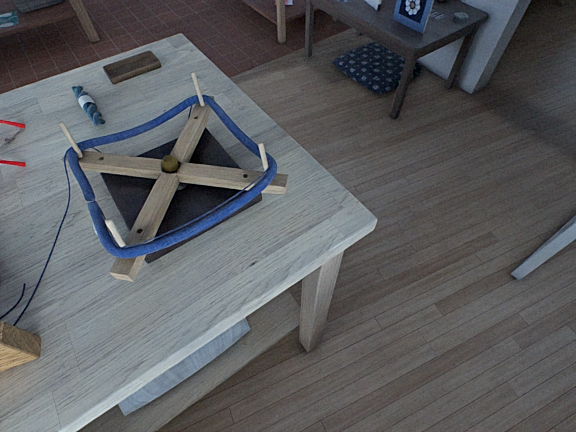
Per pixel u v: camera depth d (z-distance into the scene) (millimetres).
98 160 571
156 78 817
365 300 1367
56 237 554
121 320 473
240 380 1207
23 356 427
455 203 1638
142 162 566
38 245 549
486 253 1476
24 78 2363
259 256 526
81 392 421
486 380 1185
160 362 439
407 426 1112
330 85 2226
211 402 1169
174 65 848
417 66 2235
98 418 977
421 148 1864
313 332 1048
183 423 1135
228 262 522
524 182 1703
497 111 2028
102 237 458
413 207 1631
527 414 1122
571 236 1113
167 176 546
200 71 829
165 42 915
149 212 504
